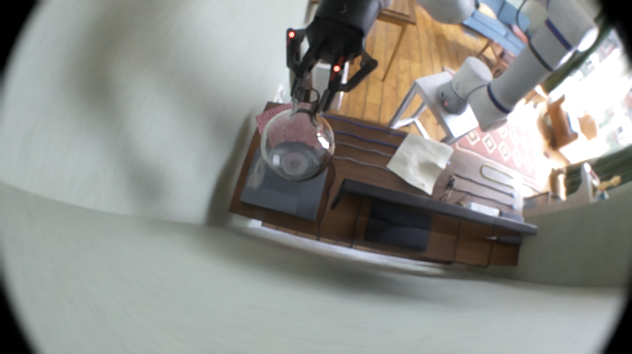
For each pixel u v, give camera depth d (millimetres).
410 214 390
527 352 72
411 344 151
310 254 760
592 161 819
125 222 266
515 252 645
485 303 293
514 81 418
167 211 464
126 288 104
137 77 262
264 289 253
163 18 250
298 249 824
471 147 1553
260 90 891
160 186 423
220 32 460
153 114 344
